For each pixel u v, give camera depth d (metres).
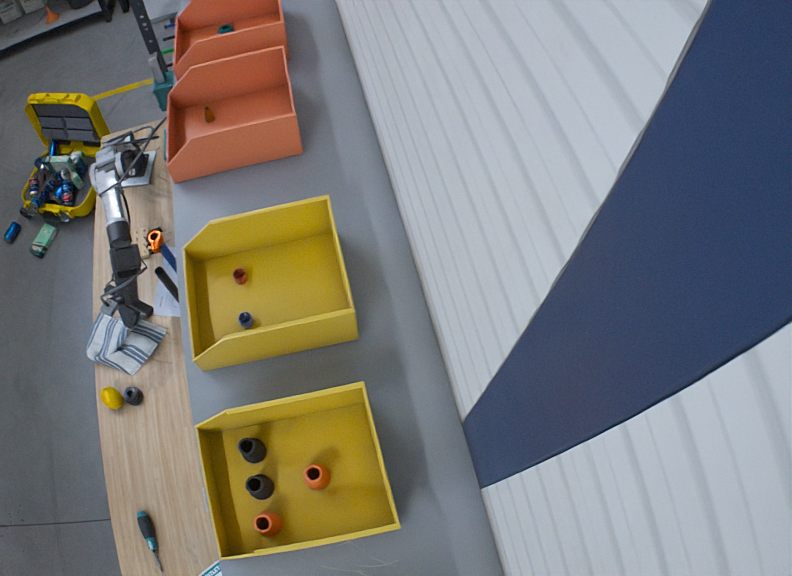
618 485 0.234
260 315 0.655
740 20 0.106
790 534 0.116
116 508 1.170
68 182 2.402
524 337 0.337
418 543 0.549
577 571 0.305
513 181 0.298
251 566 0.531
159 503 1.185
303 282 0.675
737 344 0.139
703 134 0.136
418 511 0.564
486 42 0.283
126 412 1.281
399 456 0.591
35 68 3.132
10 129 2.877
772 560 0.123
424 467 0.586
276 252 0.692
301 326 0.571
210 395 0.614
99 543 1.895
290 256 0.690
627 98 0.171
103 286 1.432
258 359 0.629
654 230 0.174
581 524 0.291
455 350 0.557
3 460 2.008
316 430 0.597
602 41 0.175
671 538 0.189
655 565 0.202
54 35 3.292
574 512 0.299
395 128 0.619
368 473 0.578
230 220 0.618
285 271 0.681
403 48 0.483
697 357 0.161
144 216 1.533
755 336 0.131
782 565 0.118
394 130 0.628
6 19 3.176
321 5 0.920
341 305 0.663
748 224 0.126
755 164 0.117
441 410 0.614
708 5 0.117
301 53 0.859
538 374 0.324
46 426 2.100
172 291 0.976
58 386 2.186
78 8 3.189
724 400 0.148
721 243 0.139
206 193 0.735
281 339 0.591
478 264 0.410
